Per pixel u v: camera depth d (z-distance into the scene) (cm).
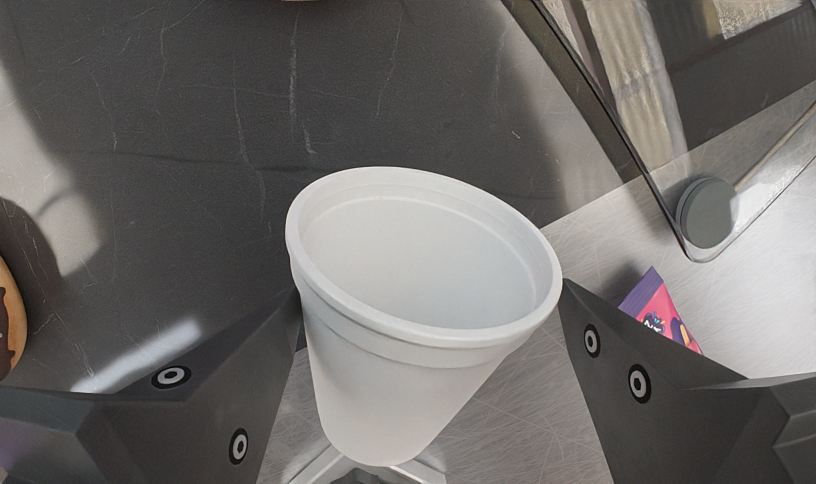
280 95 18.2
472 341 9.5
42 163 17.4
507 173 20.8
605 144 20.9
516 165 20.7
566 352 25.3
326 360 11.9
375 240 16.2
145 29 16.2
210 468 7.7
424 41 18.2
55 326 20.4
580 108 20.1
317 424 24.9
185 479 6.9
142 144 18.0
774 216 24.1
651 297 23.0
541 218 21.9
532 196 21.4
